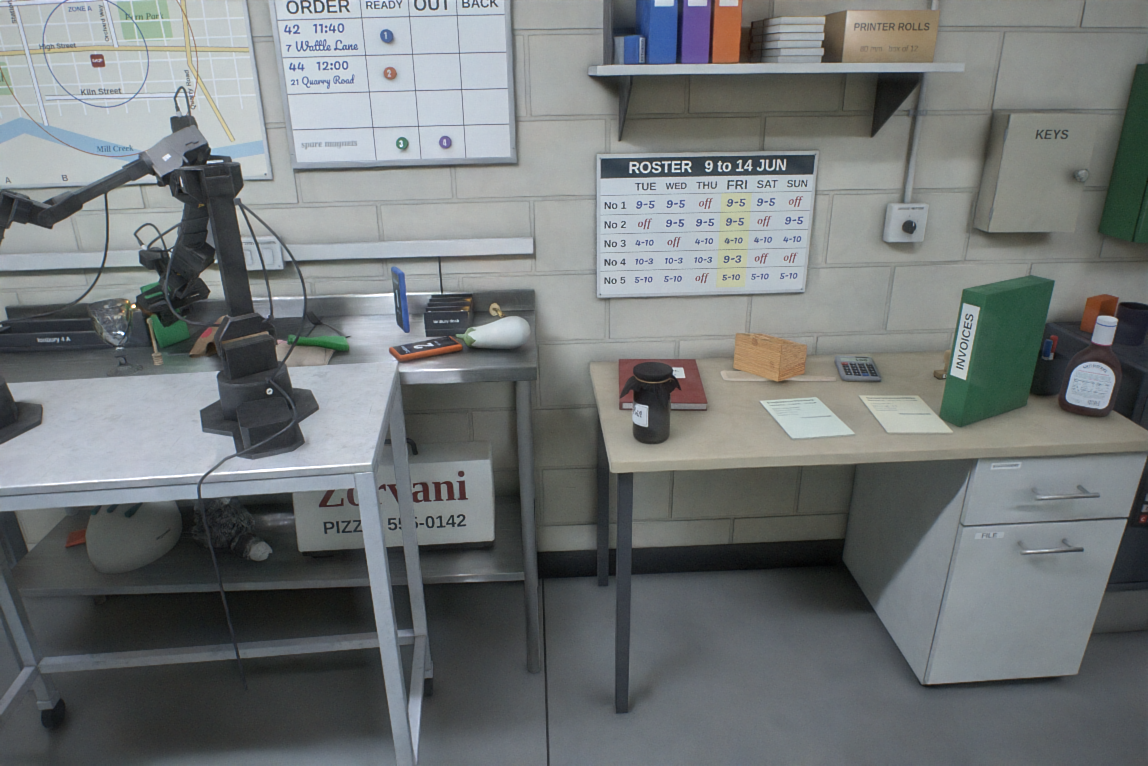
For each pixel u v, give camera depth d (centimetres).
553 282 207.3
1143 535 200.0
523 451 179.5
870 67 164.7
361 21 179.1
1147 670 200.1
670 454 163.6
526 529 187.9
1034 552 171.8
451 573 194.0
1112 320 168.2
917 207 199.6
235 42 179.9
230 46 180.2
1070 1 185.1
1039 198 195.8
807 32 164.7
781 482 234.9
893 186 201.1
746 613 226.5
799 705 193.0
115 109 184.3
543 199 198.9
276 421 124.5
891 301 213.6
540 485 231.9
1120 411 189.4
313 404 142.0
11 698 171.3
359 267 203.3
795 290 209.8
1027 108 194.7
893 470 207.4
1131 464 169.0
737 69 163.8
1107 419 175.3
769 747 181.1
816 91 191.1
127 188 192.6
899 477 204.0
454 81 185.3
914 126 195.8
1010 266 211.2
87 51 179.0
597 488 229.2
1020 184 194.2
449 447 204.6
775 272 207.5
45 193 192.0
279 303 204.3
